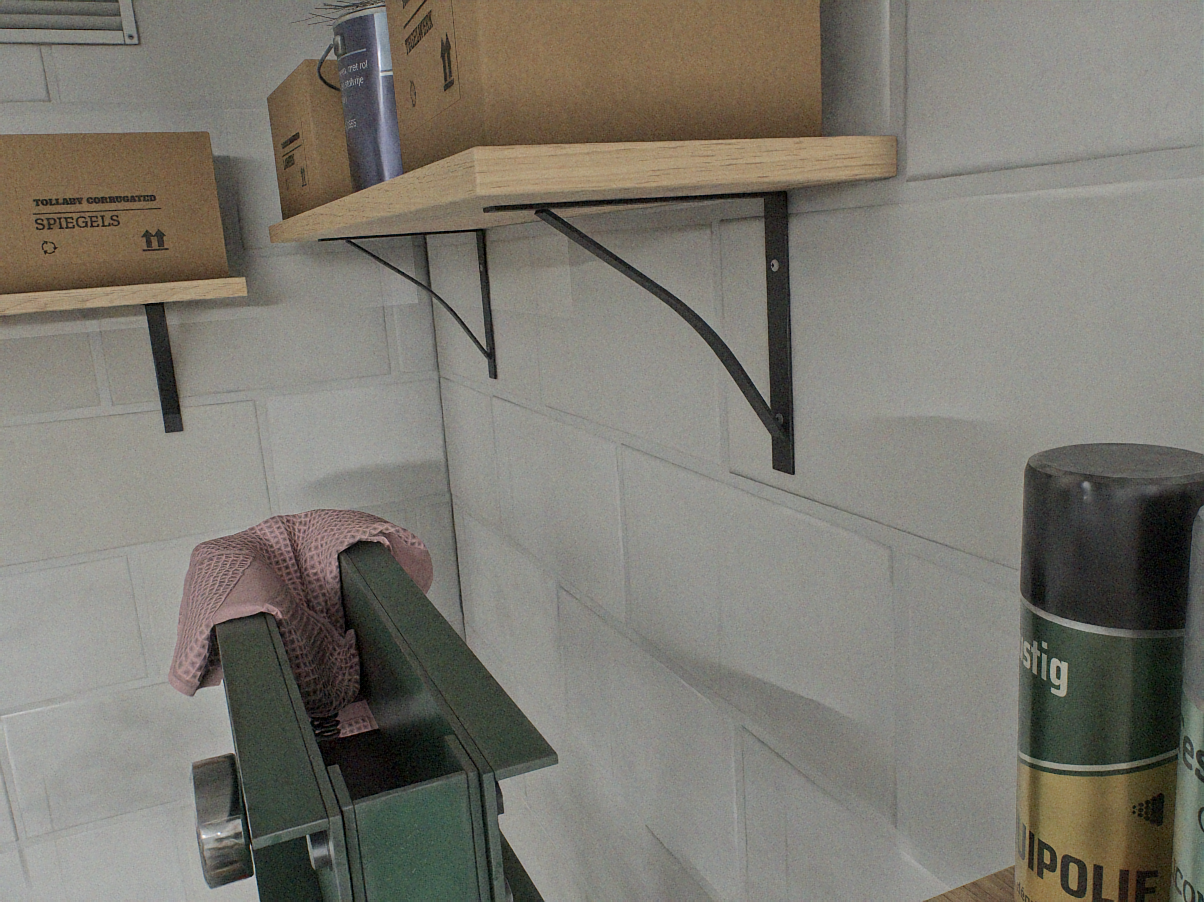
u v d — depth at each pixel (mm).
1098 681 336
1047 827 361
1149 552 321
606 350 945
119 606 1421
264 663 651
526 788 1436
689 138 522
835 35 578
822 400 640
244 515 1469
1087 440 457
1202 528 274
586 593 1089
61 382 1345
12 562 1356
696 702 878
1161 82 401
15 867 1422
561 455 1098
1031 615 356
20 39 1251
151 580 1432
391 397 1529
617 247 891
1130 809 341
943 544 558
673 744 936
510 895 535
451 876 503
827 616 670
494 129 485
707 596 826
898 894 643
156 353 1316
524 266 1123
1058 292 460
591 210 782
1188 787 287
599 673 1088
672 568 880
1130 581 325
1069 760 349
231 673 639
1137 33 407
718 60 520
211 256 1193
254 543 919
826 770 699
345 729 910
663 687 938
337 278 1467
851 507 628
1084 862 352
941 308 531
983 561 532
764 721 769
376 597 764
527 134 492
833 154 525
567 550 1125
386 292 1501
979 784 559
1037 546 348
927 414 552
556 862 1348
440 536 1597
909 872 629
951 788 581
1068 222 450
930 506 561
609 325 931
